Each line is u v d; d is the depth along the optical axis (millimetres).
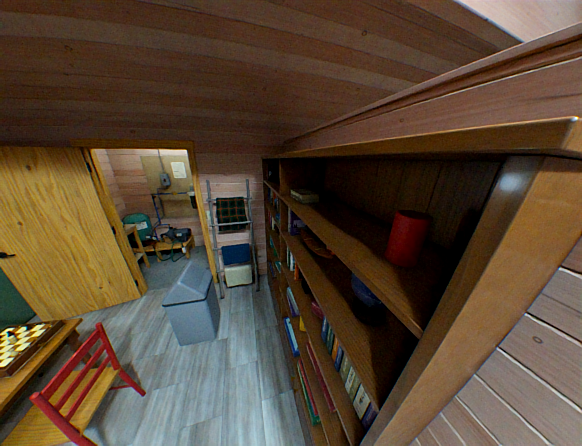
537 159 113
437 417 487
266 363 1478
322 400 707
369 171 685
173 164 2824
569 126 93
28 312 1713
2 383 704
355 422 460
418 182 492
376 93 1606
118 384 1267
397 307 253
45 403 613
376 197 661
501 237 136
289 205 843
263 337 1707
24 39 828
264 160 1801
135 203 2870
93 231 1673
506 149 122
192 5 845
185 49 1043
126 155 2593
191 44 1022
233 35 1009
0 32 773
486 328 237
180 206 3100
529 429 299
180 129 1687
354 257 386
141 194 2851
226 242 2293
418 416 358
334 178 958
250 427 1090
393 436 361
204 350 1564
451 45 1207
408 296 273
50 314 1680
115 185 2645
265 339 1688
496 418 351
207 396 1240
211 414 1143
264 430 1078
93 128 1472
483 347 288
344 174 859
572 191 153
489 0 730
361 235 502
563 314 263
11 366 738
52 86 1104
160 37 959
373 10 963
